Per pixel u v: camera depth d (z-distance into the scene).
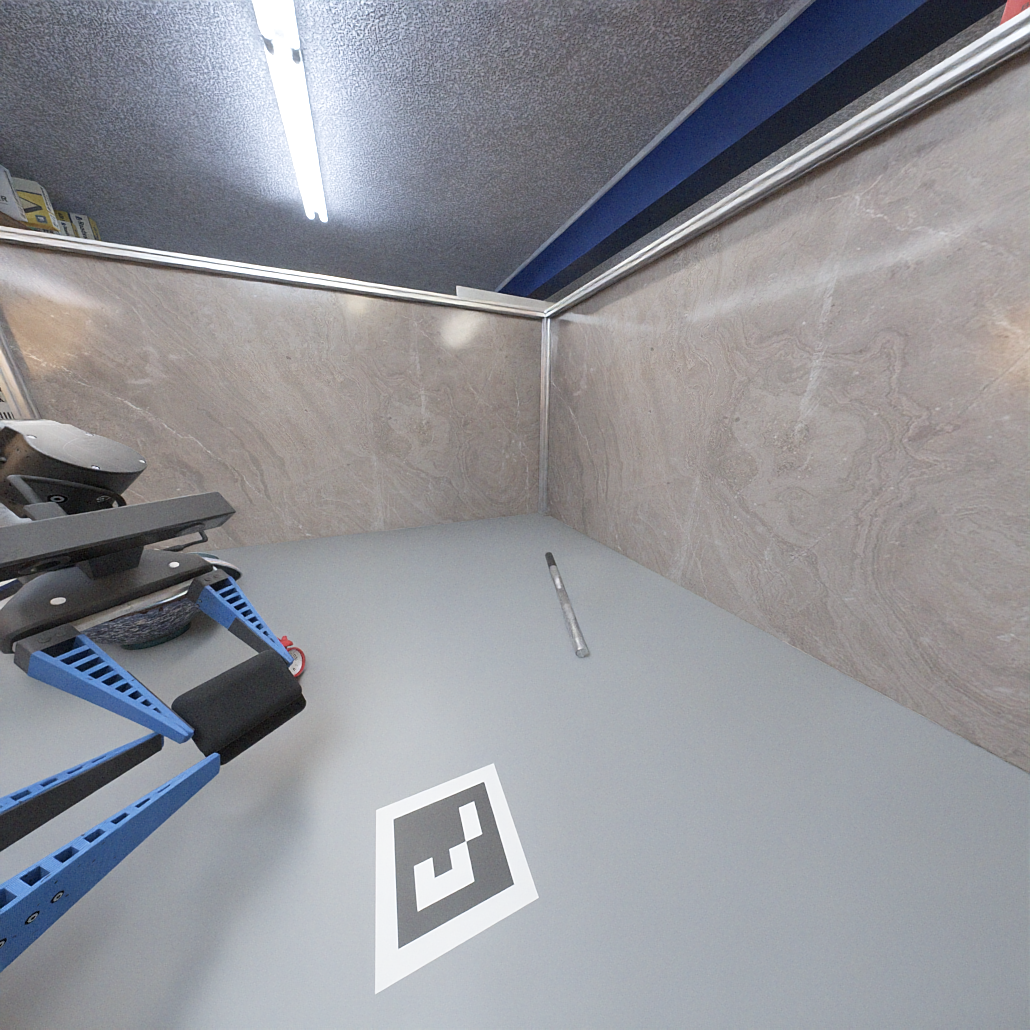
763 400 0.443
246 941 0.191
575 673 0.396
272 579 0.622
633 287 0.624
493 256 2.921
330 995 0.173
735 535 0.502
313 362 0.734
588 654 0.428
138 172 1.952
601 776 0.281
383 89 1.451
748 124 1.326
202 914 0.201
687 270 0.520
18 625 0.196
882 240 0.327
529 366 0.932
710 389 0.509
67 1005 0.170
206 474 0.715
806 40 1.140
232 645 0.440
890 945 0.191
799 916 0.202
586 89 1.444
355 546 0.786
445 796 0.265
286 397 0.733
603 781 0.277
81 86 1.447
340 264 3.093
